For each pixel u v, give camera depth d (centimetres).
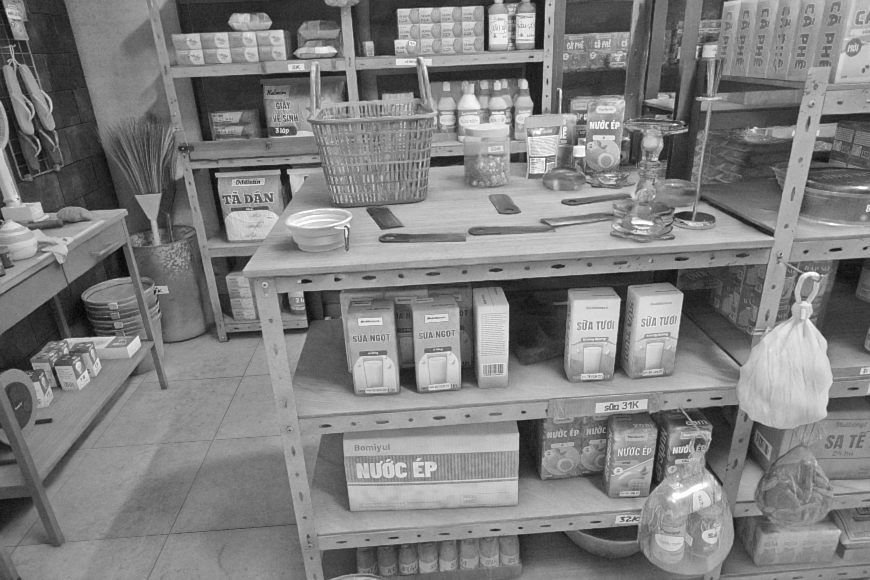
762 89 138.6
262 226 269.0
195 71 237.2
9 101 216.3
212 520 177.6
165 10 260.4
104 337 232.6
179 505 184.1
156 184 271.2
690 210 123.5
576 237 109.8
